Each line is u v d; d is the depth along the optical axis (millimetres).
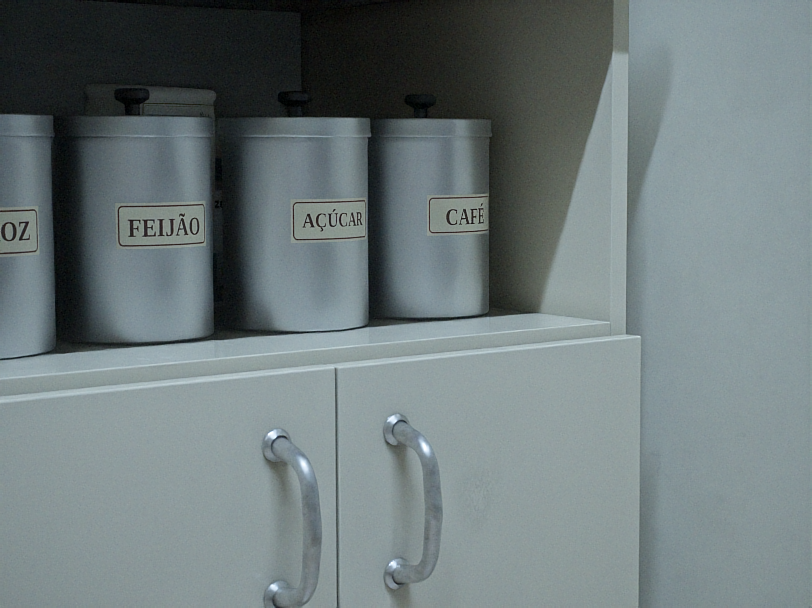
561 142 1212
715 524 1206
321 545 969
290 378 998
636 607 1194
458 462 1083
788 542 1150
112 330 1052
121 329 1052
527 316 1220
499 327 1147
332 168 1113
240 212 1122
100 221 1047
